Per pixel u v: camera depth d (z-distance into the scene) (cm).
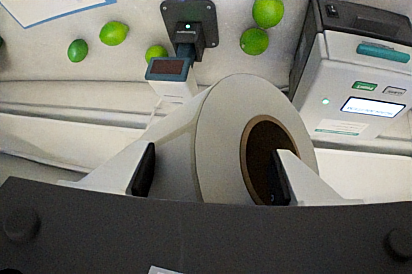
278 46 48.1
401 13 31.5
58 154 61.3
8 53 62.9
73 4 43.2
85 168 58.8
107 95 70.3
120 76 69.2
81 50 52.6
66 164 59.9
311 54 33.9
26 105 75.8
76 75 71.9
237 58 54.3
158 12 44.5
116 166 7.4
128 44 55.0
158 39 52.2
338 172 50.5
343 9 32.4
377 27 28.7
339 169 50.8
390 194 46.3
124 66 64.0
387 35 29.3
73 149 61.4
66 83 75.2
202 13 42.5
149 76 35.5
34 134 65.4
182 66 35.3
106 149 60.1
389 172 48.4
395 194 46.0
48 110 73.0
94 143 61.3
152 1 42.0
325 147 57.0
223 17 43.6
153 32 50.2
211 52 53.8
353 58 28.3
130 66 63.7
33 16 46.6
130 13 45.4
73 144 62.0
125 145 59.1
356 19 28.8
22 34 53.7
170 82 35.9
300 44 42.4
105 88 71.6
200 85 66.9
